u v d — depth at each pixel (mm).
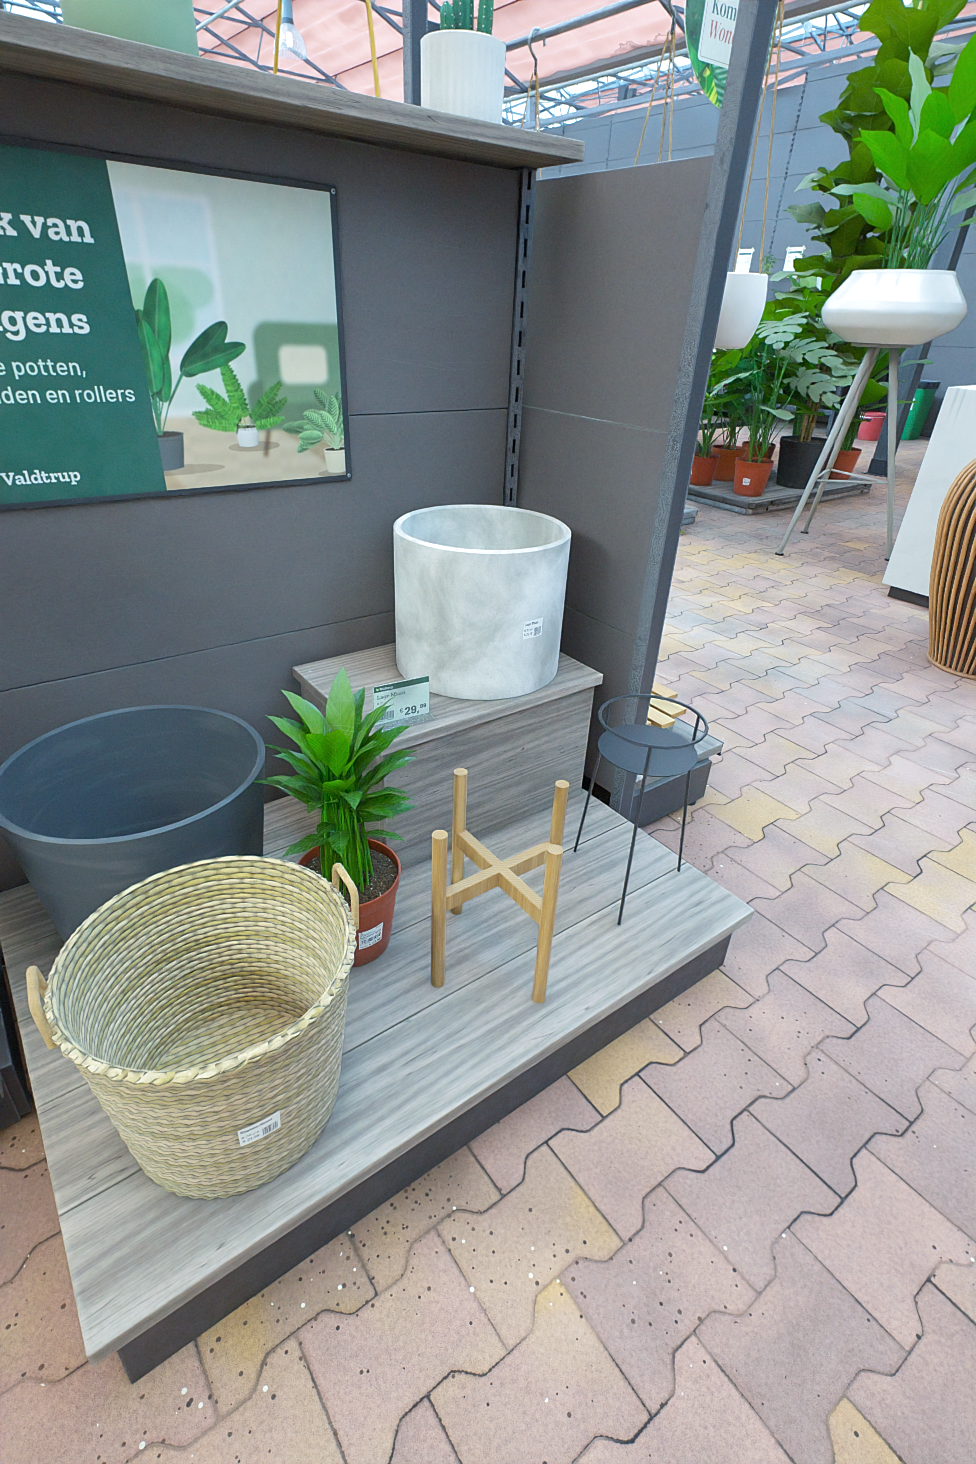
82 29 834
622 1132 1125
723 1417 848
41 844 954
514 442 1571
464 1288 942
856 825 1834
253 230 1111
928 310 3218
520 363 1481
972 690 2542
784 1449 828
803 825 1825
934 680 2602
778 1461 820
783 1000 1355
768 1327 922
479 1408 845
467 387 1442
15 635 1159
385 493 1434
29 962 1176
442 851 1023
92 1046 855
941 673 2656
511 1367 877
